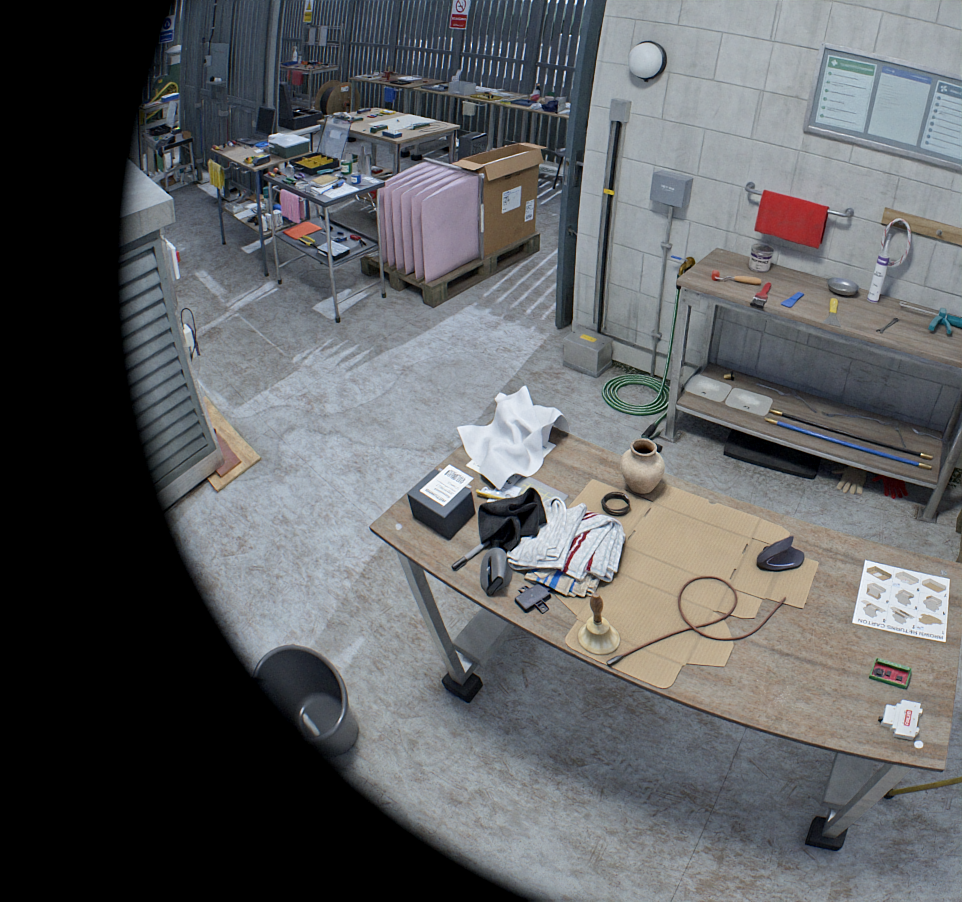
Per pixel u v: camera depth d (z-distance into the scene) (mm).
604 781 1222
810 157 2715
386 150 5893
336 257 2805
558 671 1549
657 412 2980
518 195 4003
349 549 1638
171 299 1300
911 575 1328
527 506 1154
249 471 1686
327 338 2702
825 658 1069
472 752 1151
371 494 1924
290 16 6607
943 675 1058
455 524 1108
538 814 1039
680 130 2813
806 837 1173
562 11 5624
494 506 1150
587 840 1010
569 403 2880
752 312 2507
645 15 2667
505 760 1173
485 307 3486
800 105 2650
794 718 920
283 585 1336
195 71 3480
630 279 3136
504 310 3513
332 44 6276
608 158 2930
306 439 2014
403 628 1455
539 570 1079
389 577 1617
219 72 3311
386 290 3334
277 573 1363
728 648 1048
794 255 2881
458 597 1673
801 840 1161
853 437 2765
